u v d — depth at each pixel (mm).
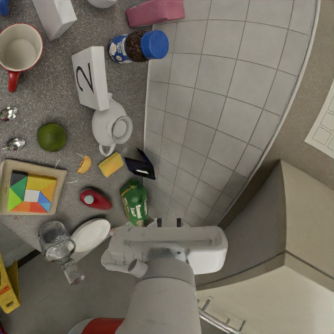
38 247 344
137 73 385
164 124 481
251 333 240
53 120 262
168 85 395
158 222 266
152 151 591
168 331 61
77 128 327
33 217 303
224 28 219
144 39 204
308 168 247
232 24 204
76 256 548
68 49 199
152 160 619
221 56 262
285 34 152
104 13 198
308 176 242
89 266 1147
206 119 373
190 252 161
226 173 408
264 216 214
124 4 210
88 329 65
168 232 216
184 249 175
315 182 225
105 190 539
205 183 481
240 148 346
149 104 482
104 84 220
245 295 153
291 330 113
